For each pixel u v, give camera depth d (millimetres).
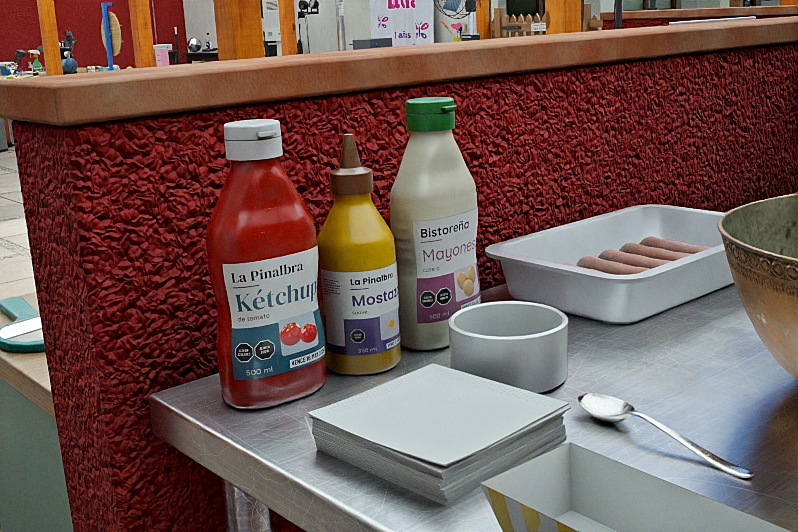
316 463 608
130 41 14135
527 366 689
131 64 14203
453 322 726
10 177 7869
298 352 700
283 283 683
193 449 692
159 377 755
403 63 856
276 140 668
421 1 10477
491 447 567
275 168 673
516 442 587
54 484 1034
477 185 953
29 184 757
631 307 824
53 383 811
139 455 754
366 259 726
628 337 806
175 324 757
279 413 689
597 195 1081
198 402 716
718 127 1223
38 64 8414
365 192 730
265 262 671
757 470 568
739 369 724
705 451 585
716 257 892
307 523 588
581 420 650
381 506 551
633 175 1120
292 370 700
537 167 1007
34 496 1104
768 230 743
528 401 625
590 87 1043
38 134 720
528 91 980
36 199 752
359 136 847
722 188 1252
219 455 662
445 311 793
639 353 768
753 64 1255
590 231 1014
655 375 721
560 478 532
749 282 626
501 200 979
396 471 570
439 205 770
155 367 751
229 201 665
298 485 587
